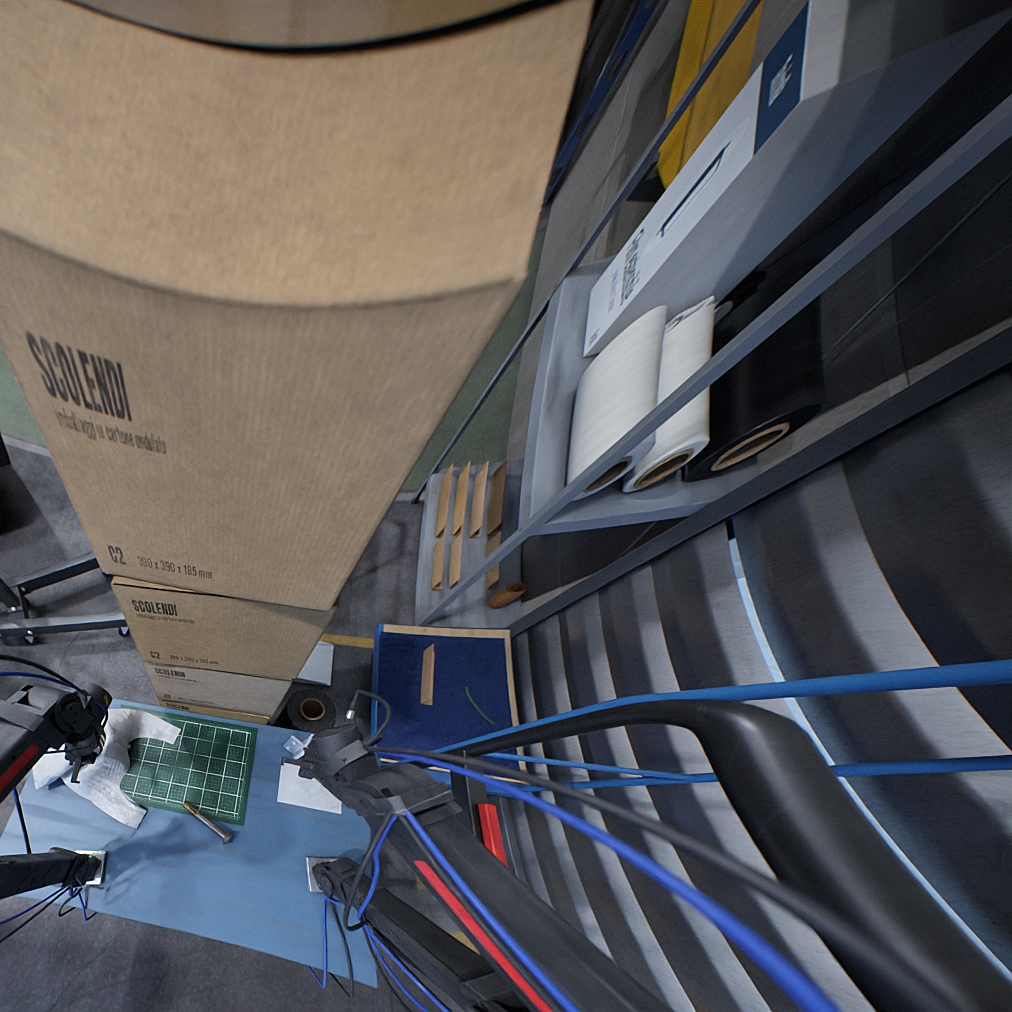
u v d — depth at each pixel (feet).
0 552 5.951
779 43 3.725
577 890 3.413
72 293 0.759
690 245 3.732
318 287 0.695
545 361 4.203
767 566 3.098
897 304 3.438
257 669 1.877
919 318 3.326
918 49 3.387
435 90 0.799
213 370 0.768
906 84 3.457
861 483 2.986
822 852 0.903
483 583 4.947
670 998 2.969
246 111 0.823
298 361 0.733
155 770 2.303
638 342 3.592
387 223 0.725
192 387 0.796
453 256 0.684
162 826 2.166
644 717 1.135
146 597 1.414
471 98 0.783
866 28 3.506
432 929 1.152
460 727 3.945
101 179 0.780
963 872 2.393
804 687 1.557
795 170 3.590
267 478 0.900
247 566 1.162
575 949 0.724
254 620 1.452
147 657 1.934
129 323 0.758
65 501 6.394
